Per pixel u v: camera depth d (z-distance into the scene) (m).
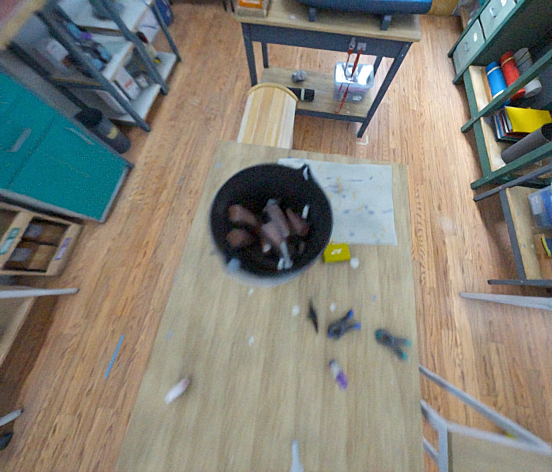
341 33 1.095
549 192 1.317
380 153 1.800
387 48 1.158
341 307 0.573
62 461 1.091
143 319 1.324
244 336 0.543
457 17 2.493
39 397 1.179
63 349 1.259
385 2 1.003
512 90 1.475
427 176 1.732
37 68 1.327
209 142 1.796
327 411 0.495
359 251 0.627
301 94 1.597
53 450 1.105
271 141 1.146
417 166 1.763
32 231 1.334
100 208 1.446
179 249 1.479
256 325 0.553
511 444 0.485
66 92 1.499
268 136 1.148
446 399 1.220
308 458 0.465
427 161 1.783
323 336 0.548
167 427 0.478
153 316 1.331
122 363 1.242
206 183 0.692
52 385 1.199
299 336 0.546
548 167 1.192
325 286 0.590
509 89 1.491
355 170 0.721
